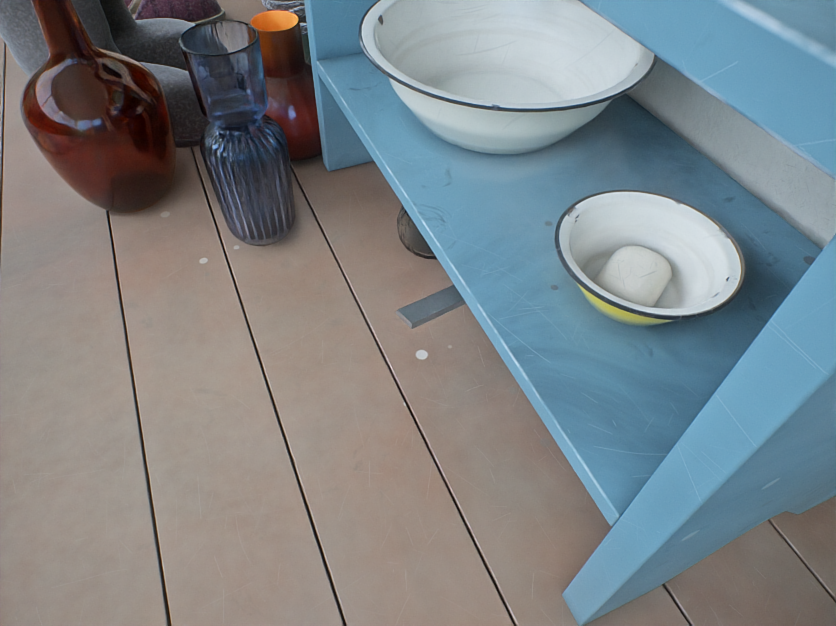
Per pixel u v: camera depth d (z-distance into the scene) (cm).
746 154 61.4
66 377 63.0
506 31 71.6
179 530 52.7
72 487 55.1
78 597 49.0
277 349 65.9
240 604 48.9
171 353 65.3
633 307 41.6
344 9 70.9
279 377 63.5
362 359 65.2
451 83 70.4
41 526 52.7
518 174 59.4
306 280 72.8
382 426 59.8
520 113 52.9
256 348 69.6
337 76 71.5
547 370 43.9
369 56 56.2
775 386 22.5
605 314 46.4
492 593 49.7
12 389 61.9
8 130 92.7
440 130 59.4
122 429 59.1
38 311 68.9
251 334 71.0
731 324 47.1
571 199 57.0
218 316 68.8
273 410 60.8
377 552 51.8
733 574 51.0
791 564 51.7
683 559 42.8
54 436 58.5
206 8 115.3
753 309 48.2
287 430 59.4
